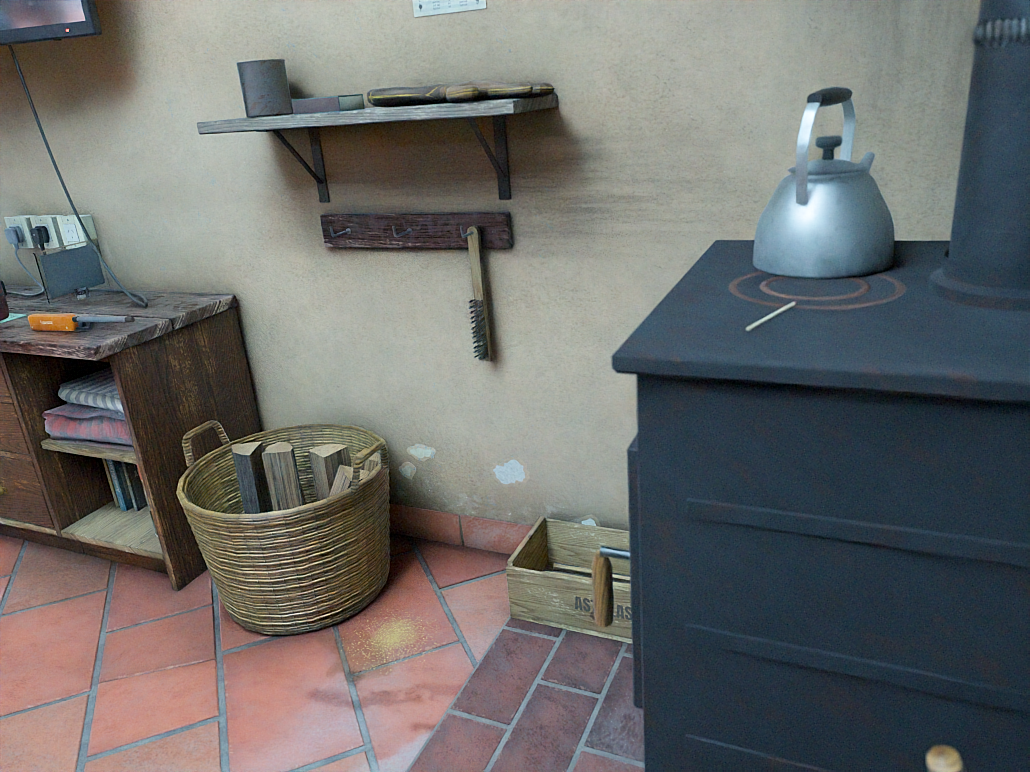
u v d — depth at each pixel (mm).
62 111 1882
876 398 664
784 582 761
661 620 837
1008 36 654
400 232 1602
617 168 1394
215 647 1585
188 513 1523
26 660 1591
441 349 1687
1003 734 727
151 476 1680
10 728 1415
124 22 1713
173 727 1386
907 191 1224
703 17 1252
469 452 1757
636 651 910
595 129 1385
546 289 1535
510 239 1516
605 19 1312
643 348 735
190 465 1682
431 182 1552
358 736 1333
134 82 1762
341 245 1672
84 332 1629
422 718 1360
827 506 716
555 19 1345
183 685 1485
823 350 692
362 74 1528
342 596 1594
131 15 1699
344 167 1621
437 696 1407
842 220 893
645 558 816
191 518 1529
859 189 899
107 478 1988
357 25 1496
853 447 686
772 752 840
